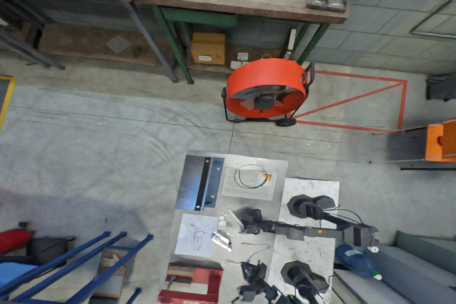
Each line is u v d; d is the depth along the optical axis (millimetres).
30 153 1663
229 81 1155
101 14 1440
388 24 1242
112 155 1664
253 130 1686
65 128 1681
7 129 1679
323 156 1669
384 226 1624
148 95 1708
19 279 935
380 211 1633
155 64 1502
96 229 1613
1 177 1645
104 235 1546
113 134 1679
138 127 1684
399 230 1621
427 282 1092
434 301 1042
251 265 623
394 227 1623
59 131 1679
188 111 1697
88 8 1394
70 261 1592
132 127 1684
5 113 1689
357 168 1662
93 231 1612
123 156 1663
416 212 1634
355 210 1633
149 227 1616
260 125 1690
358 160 1668
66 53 1506
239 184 853
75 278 1581
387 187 1650
